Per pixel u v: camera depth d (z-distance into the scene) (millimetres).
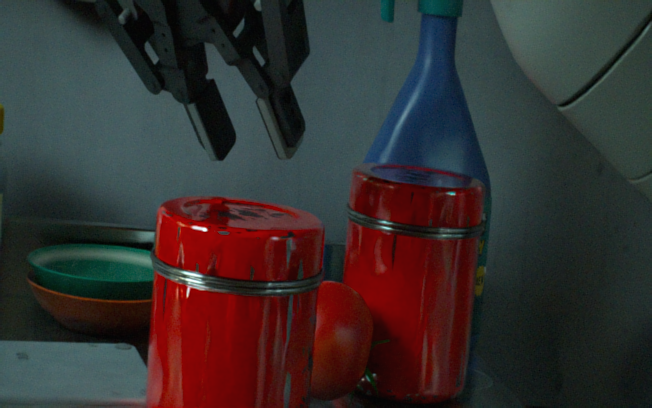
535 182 1242
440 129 1104
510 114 1230
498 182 1237
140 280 1051
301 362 803
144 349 1055
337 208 1217
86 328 1064
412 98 1101
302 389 809
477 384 1065
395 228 979
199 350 783
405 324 986
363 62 1204
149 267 1136
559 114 1237
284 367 793
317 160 1209
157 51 915
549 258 1253
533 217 1246
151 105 1181
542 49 462
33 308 1125
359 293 999
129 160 1184
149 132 1184
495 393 1048
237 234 773
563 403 1273
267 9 823
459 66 1218
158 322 801
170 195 1193
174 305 789
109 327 1061
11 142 1167
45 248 1120
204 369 783
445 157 1105
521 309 1255
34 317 1102
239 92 1191
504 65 1224
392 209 979
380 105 1211
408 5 1204
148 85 903
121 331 1070
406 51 1209
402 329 986
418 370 990
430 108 1099
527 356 1262
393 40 1206
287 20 829
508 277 1249
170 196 1193
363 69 1205
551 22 453
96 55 1169
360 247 997
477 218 999
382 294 987
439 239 981
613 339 1273
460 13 1104
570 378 1271
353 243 1004
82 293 1050
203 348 782
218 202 843
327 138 1208
